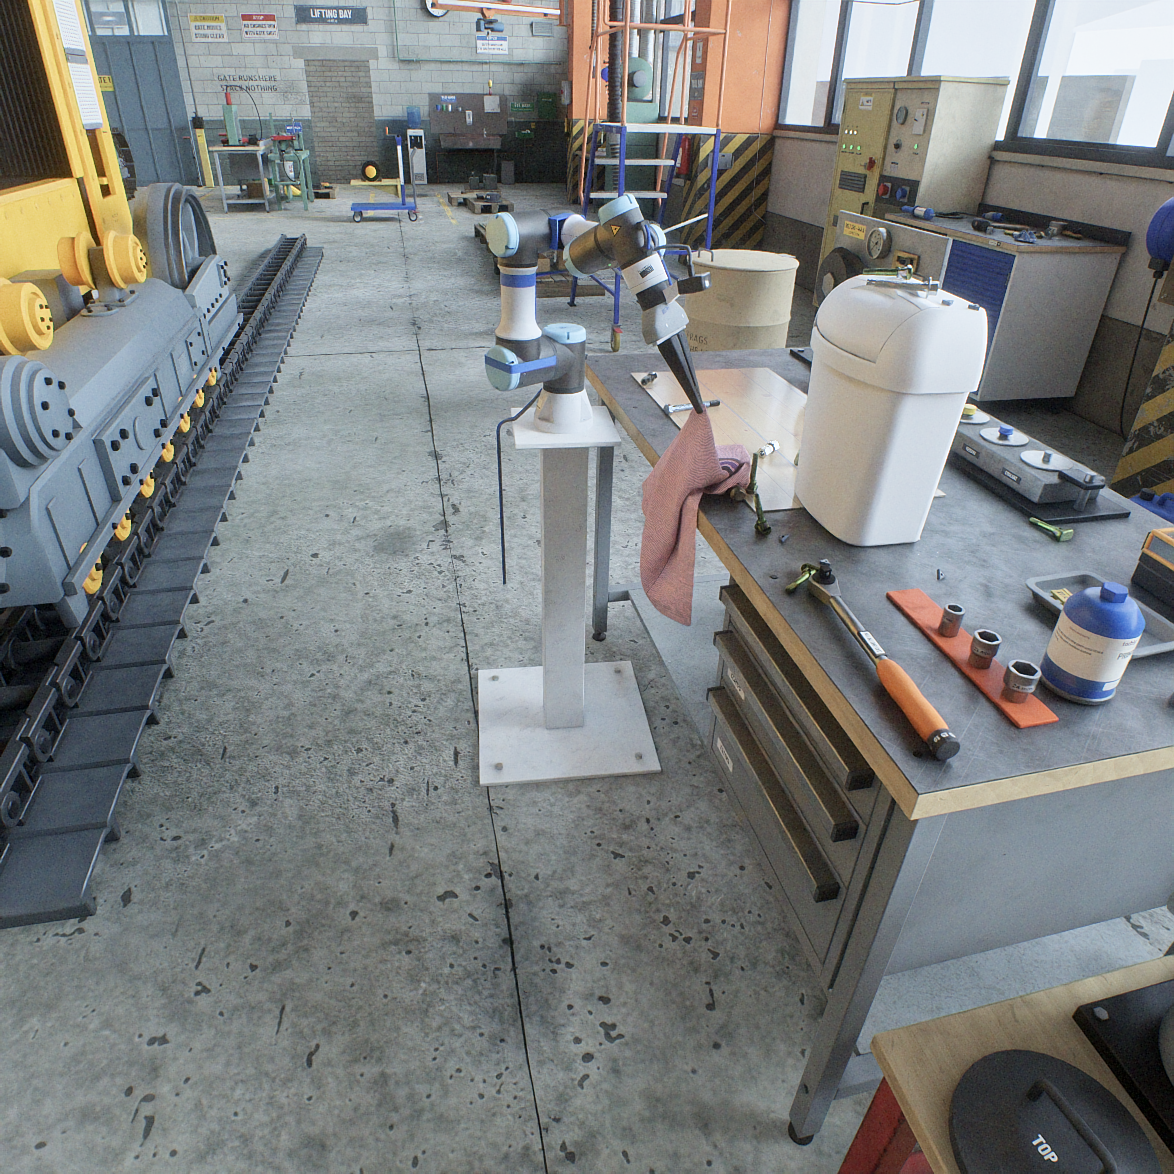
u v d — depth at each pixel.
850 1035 1.090
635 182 10.994
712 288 3.767
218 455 3.467
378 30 14.293
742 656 1.248
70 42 3.406
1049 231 4.247
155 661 2.210
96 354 2.386
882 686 0.911
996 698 0.886
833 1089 1.177
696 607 2.320
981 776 0.790
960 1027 0.927
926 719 0.822
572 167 12.690
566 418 1.638
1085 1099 0.816
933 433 1.089
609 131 4.831
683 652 2.130
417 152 15.192
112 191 3.876
